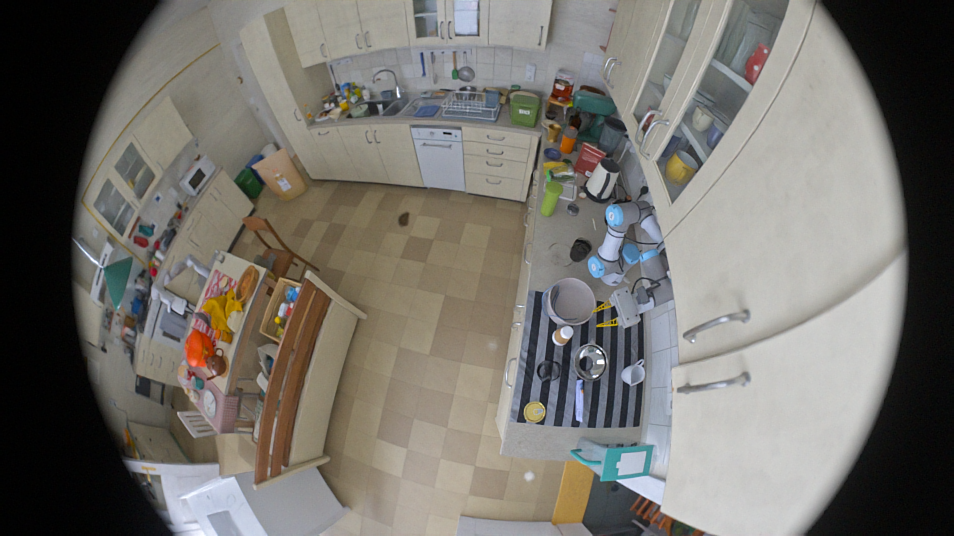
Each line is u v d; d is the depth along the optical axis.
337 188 2.522
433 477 1.244
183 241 1.236
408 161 2.091
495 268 2.066
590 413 0.766
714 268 0.311
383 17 1.085
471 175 2.136
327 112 1.792
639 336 0.914
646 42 0.512
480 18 1.103
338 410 1.421
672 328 0.758
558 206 1.250
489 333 1.795
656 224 0.691
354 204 2.393
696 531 0.510
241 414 1.200
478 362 1.686
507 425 0.752
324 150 2.046
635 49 0.601
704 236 0.347
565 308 0.971
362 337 1.726
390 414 1.457
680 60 0.363
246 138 2.150
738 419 0.166
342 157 2.122
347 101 1.952
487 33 1.197
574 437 0.723
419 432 1.410
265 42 0.895
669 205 0.477
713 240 0.321
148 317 0.690
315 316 1.171
